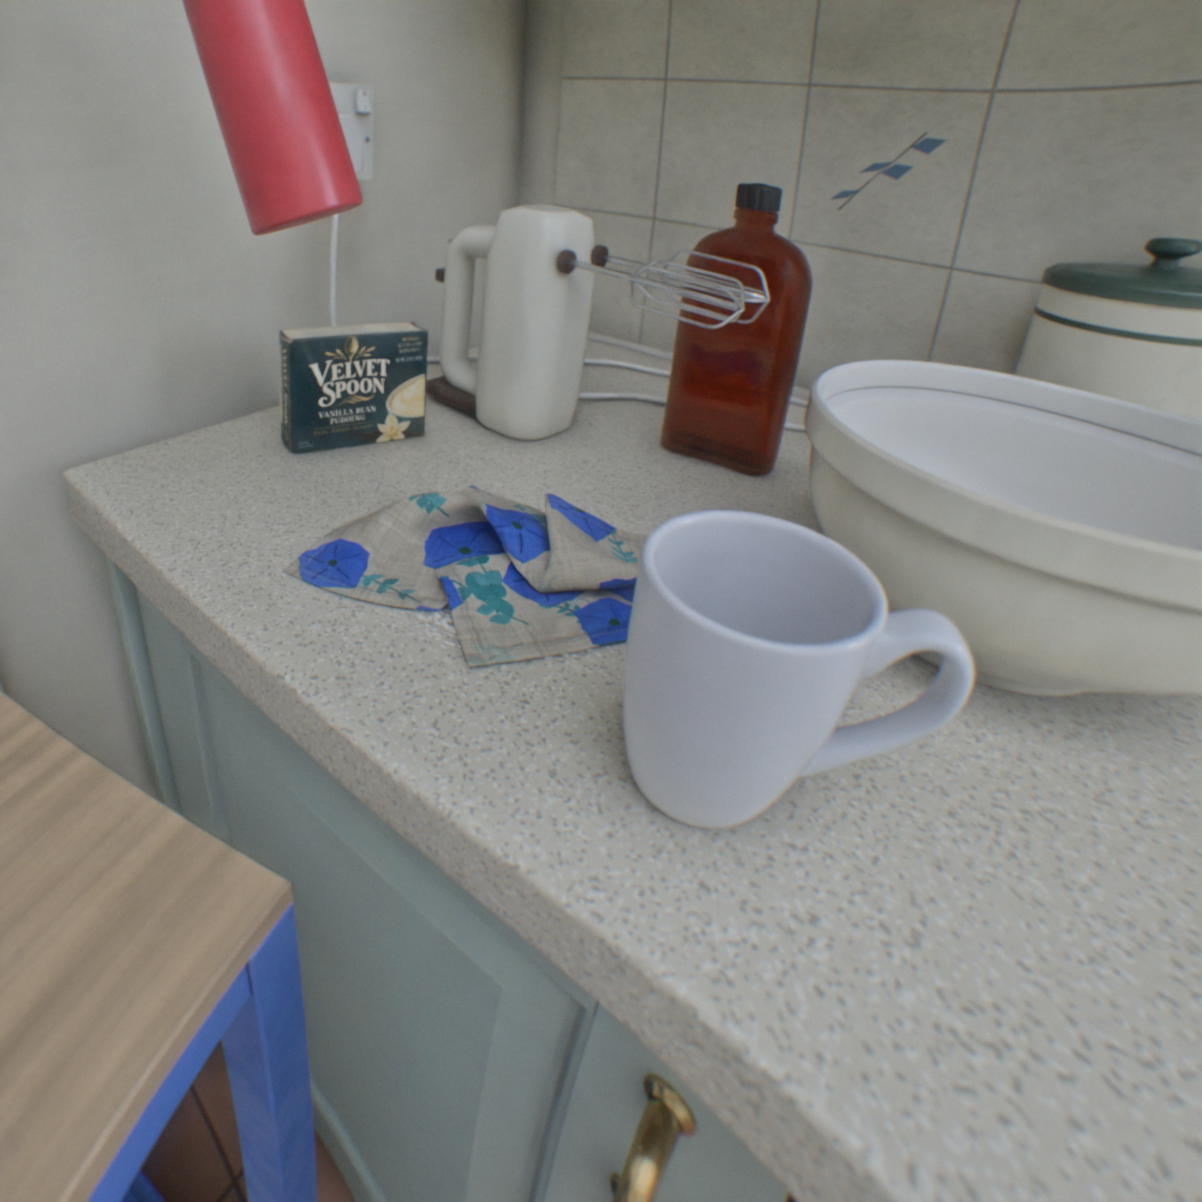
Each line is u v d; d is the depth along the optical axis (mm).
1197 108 422
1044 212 488
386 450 547
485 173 830
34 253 501
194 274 603
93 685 634
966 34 497
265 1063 274
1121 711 277
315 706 300
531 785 258
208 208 594
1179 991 184
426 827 258
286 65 284
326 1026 526
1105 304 390
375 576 389
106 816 283
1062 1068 167
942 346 565
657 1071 243
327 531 436
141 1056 197
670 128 711
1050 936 194
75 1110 185
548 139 834
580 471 516
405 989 393
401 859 362
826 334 643
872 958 188
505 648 333
